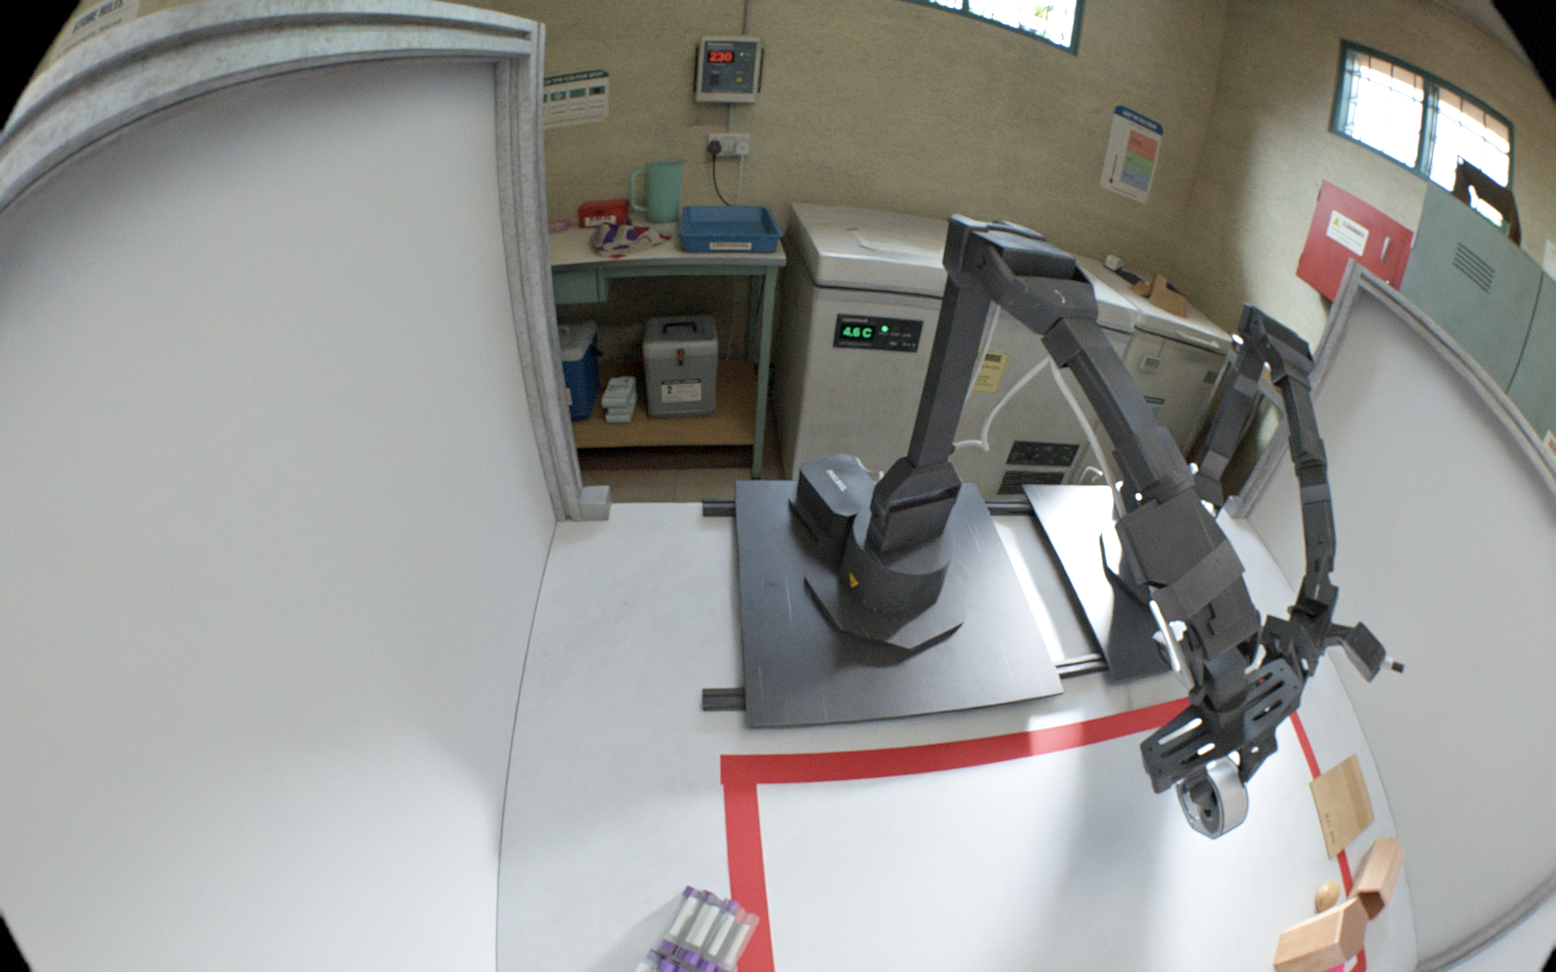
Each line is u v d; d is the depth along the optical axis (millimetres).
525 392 602
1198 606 269
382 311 276
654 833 473
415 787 303
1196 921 376
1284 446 778
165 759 85
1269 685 292
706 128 1554
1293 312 1313
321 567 229
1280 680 286
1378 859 299
